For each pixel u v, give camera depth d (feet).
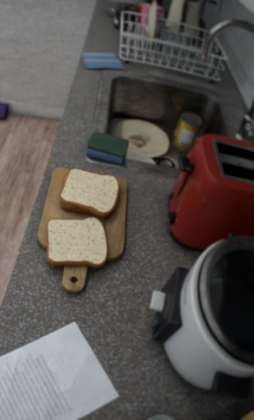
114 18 4.239
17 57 6.843
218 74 3.484
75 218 2.208
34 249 2.146
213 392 1.160
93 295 1.919
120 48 3.695
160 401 1.493
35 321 1.851
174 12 3.838
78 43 6.168
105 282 1.964
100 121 2.902
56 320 1.845
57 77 6.940
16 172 6.783
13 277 2.034
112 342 1.734
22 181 6.619
